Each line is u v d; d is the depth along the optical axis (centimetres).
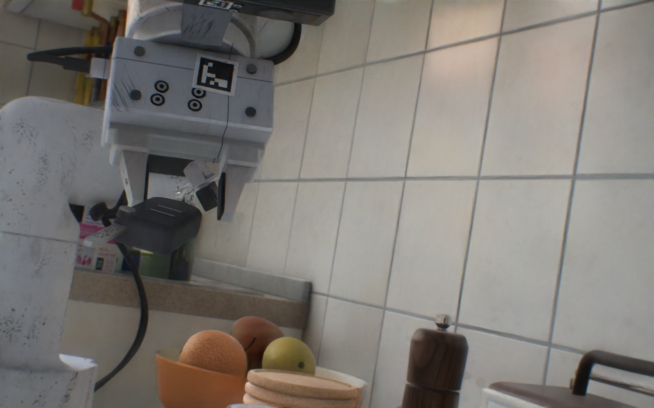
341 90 139.7
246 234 162.4
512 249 99.0
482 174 105.8
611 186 87.9
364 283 124.7
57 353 81.1
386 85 128.1
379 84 129.9
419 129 118.9
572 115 94.2
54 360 80.3
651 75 85.7
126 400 126.6
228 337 103.9
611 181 88.0
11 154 77.9
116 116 55.2
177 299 129.1
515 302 97.2
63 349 123.2
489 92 107.1
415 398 82.4
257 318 115.6
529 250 96.6
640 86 86.7
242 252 162.7
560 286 91.7
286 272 146.1
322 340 132.3
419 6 123.9
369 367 120.2
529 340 94.6
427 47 120.4
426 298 111.5
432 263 111.6
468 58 111.9
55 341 80.3
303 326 136.6
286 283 141.5
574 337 88.9
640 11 88.3
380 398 116.7
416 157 118.5
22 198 77.7
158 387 105.6
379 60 131.1
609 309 85.6
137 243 50.1
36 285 78.2
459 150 110.5
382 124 127.4
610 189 87.9
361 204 128.9
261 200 159.1
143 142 55.3
